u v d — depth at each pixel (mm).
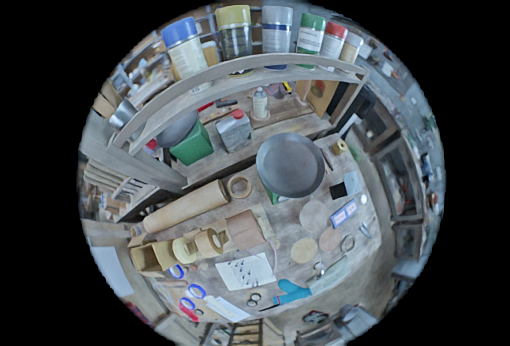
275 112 596
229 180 509
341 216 494
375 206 1282
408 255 586
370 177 1394
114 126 103
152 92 948
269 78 215
